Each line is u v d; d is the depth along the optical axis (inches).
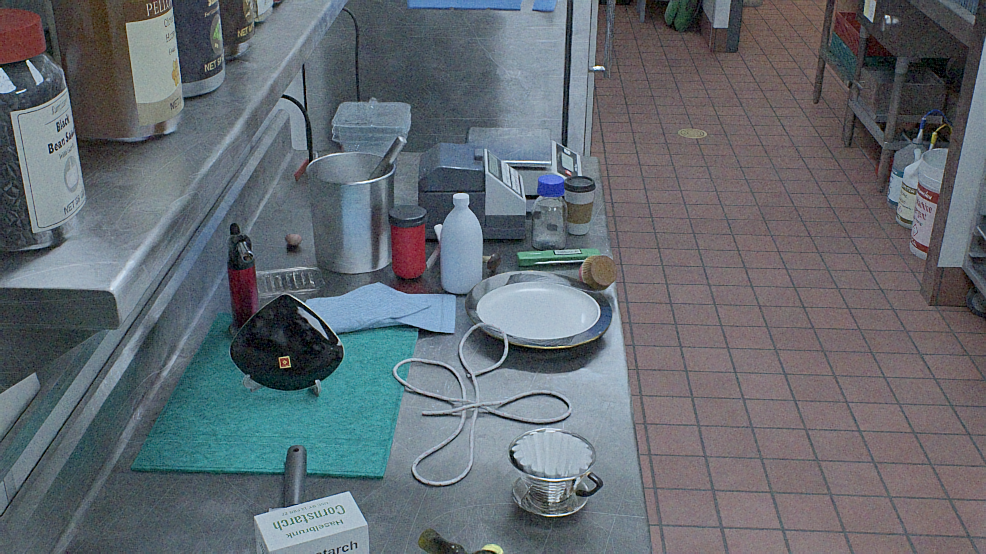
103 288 32.28
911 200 176.36
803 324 149.65
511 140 98.51
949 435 126.60
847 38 217.25
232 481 59.90
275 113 104.36
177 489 59.26
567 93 116.11
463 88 115.64
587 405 66.84
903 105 196.42
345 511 46.73
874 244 172.90
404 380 68.89
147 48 42.09
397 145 81.87
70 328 32.86
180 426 64.23
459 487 59.58
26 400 50.81
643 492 59.53
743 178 197.61
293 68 55.29
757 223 179.83
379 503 58.31
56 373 52.94
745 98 239.85
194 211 39.50
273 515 46.46
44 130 33.36
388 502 58.39
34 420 50.03
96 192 38.78
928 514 113.92
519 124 117.08
